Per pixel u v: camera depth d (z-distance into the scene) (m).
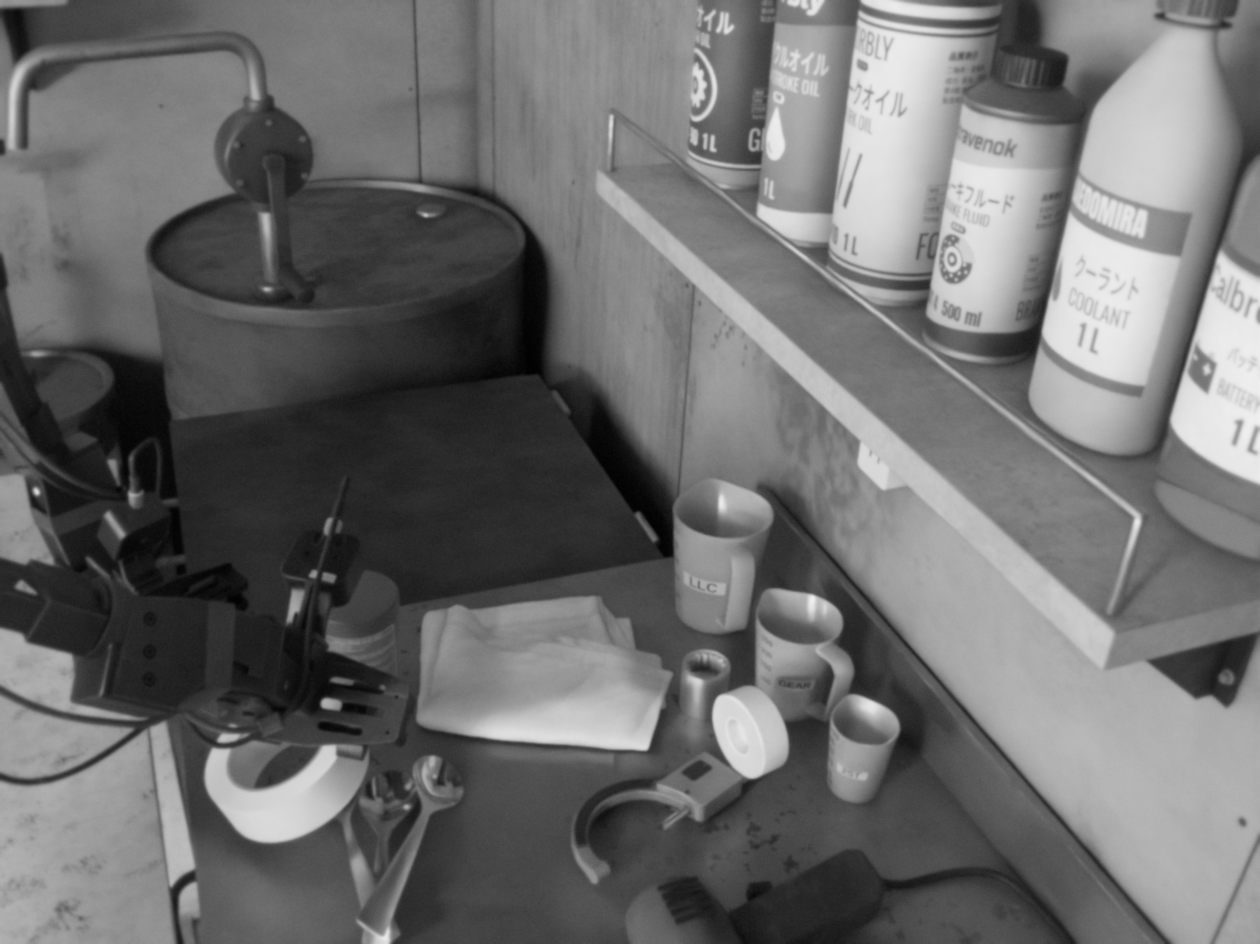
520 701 1.059
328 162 2.149
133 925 0.850
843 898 0.860
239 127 1.578
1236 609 0.545
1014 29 0.827
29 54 1.436
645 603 1.221
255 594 1.278
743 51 0.956
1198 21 0.563
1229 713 0.734
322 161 2.144
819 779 1.023
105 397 1.954
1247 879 0.733
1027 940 0.889
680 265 0.908
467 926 0.881
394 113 2.147
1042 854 0.906
